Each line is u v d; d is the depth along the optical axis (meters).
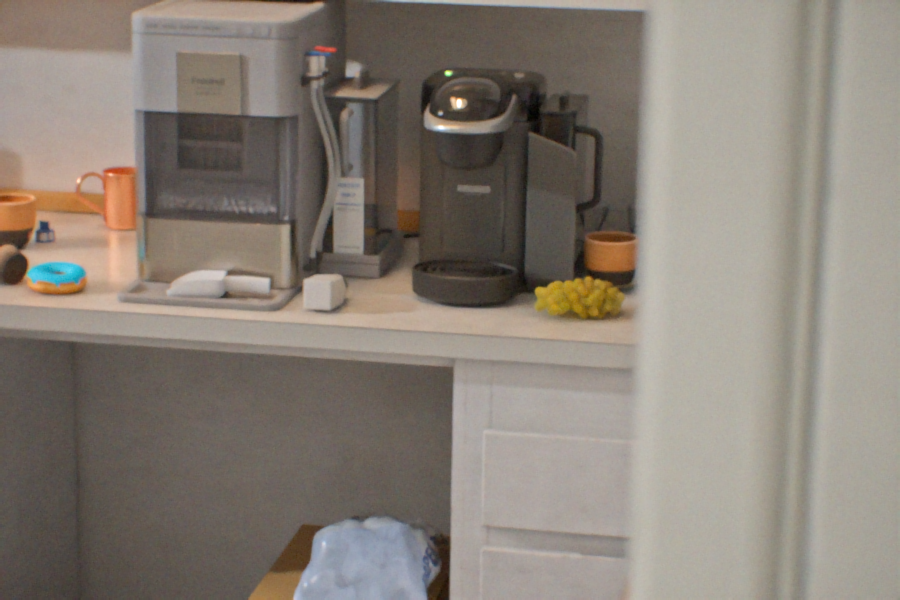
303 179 3.538
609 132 3.902
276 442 4.155
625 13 3.847
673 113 0.903
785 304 0.920
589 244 3.569
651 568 0.952
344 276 3.662
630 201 3.924
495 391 3.377
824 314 0.913
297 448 4.151
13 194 3.844
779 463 0.939
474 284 3.458
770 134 0.898
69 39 4.039
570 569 3.403
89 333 3.516
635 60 3.863
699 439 0.933
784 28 0.887
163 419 4.185
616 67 3.872
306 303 3.431
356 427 4.119
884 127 0.888
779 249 0.911
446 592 3.753
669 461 0.938
